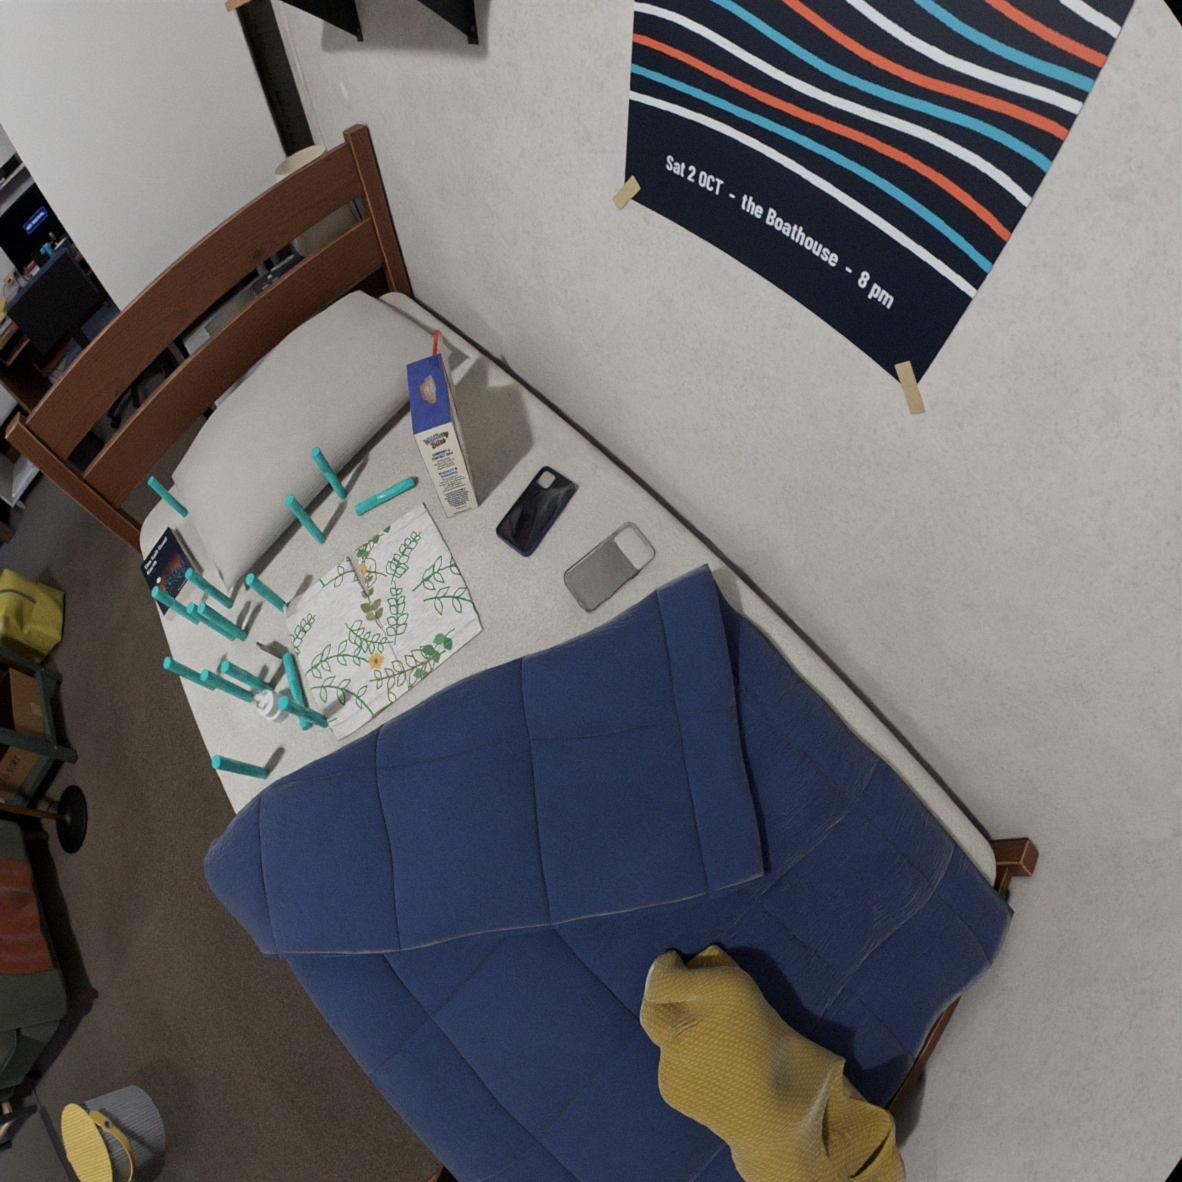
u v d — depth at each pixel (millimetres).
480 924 530
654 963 525
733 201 414
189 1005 877
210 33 558
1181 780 267
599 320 712
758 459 644
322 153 795
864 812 586
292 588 759
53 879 947
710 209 440
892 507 501
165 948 931
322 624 729
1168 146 95
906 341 368
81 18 314
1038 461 314
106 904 951
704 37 303
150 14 425
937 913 516
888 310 364
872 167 289
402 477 839
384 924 522
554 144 522
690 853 562
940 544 468
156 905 977
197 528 745
